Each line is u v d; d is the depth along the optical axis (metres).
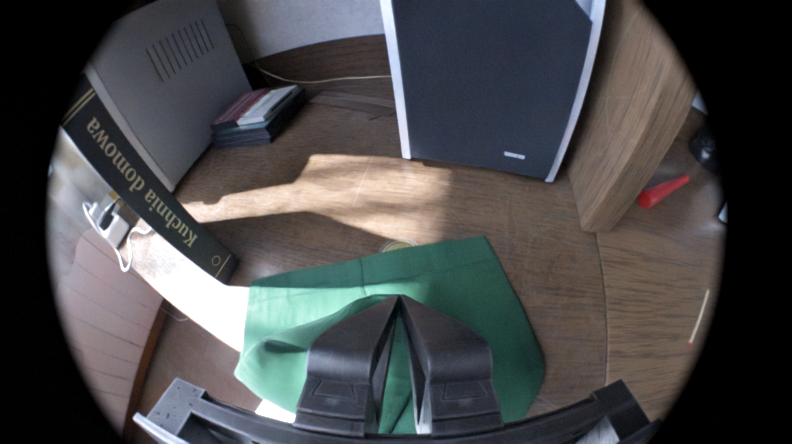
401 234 0.211
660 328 0.110
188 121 0.310
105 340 0.375
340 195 0.247
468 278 0.175
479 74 0.153
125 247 0.268
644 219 0.173
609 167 0.138
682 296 0.114
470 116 0.186
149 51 0.187
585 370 0.118
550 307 0.153
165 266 0.228
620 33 0.086
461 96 0.174
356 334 0.078
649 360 0.100
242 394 0.551
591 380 0.112
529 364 0.124
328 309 0.178
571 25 0.092
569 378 0.119
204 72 0.306
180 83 0.268
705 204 0.155
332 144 0.302
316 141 0.312
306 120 0.354
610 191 0.139
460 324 0.084
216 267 0.189
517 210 0.208
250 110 0.339
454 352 0.064
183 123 0.301
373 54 0.399
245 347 0.164
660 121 0.078
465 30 0.128
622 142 0.117
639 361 0.104
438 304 0.169
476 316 0.159
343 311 0.130
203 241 0.171
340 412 0.052
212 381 0.573
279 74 0.471
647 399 0.082
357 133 0.308
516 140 0.188
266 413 0.221
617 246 0.166
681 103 0.061
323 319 0.130
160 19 0.175
